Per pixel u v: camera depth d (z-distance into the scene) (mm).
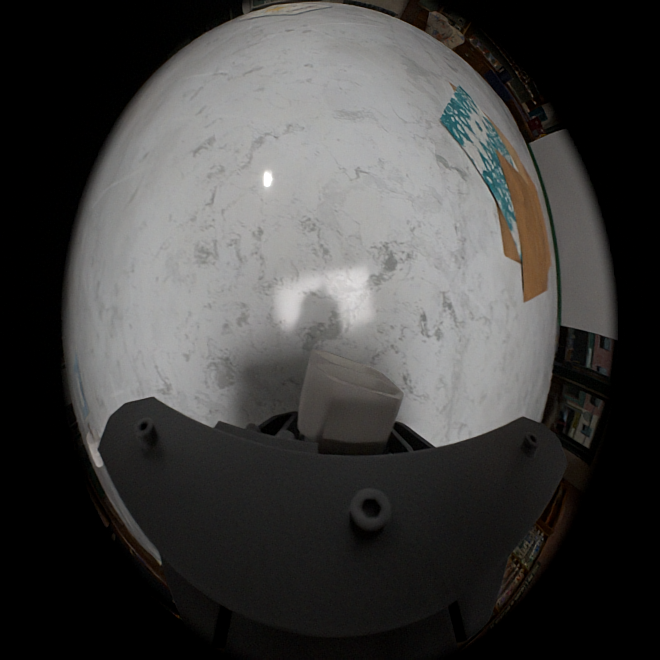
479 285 109
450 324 105
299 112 70
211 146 62
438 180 92
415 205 91
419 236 94
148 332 67
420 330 101
